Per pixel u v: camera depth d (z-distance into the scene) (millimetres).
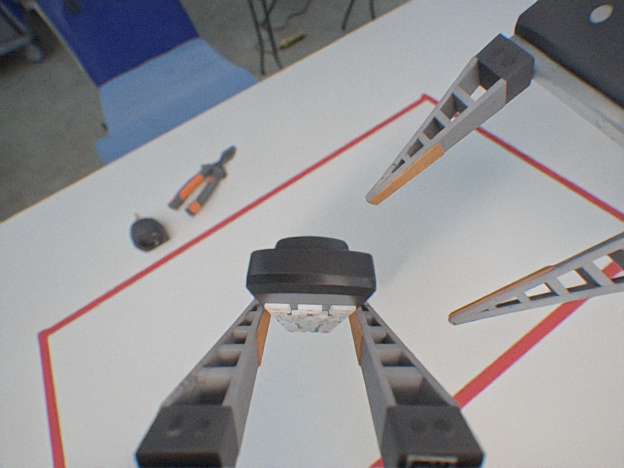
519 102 520
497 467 287
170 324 412
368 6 2485
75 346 417
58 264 496
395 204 454
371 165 500
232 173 540
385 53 653
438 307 369
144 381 379
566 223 398
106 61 1222
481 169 462
